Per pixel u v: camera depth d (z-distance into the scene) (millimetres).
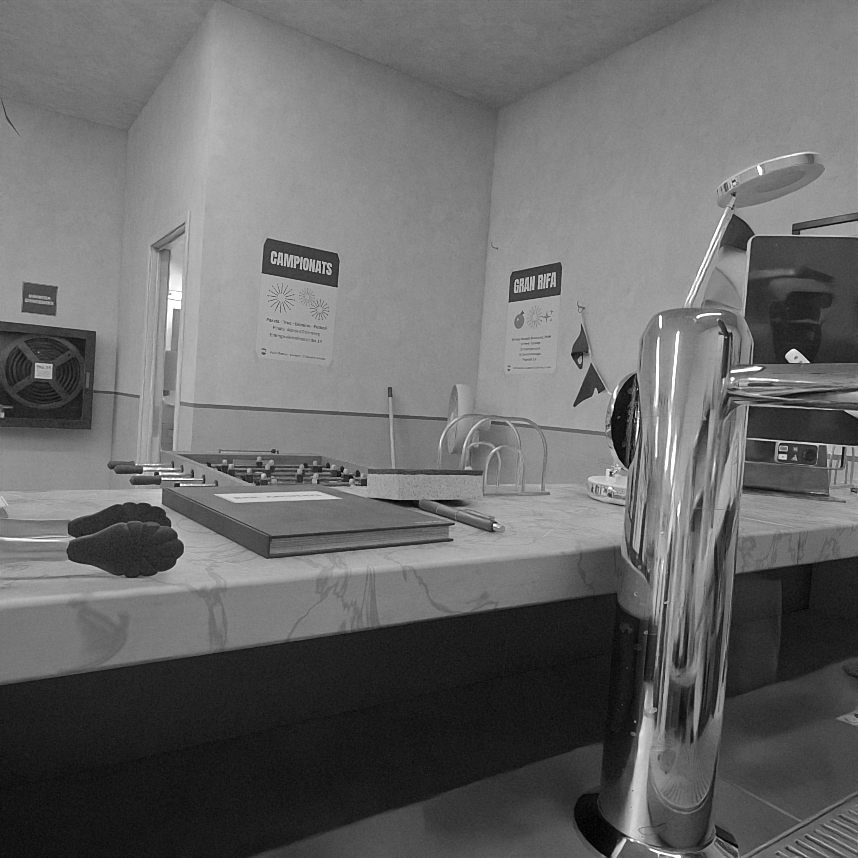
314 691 634
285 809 494
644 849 457
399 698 689
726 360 444
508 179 3993
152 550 358
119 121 4714
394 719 645
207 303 3220
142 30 3472
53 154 4628
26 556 338
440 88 3864
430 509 633
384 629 673
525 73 3636
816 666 871
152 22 3388
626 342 3235
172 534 363
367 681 666
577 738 633
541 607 794
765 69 2712
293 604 387
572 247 3548
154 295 4113
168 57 3739
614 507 764
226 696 586
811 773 599
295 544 433
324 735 605
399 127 3733
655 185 3129
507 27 3208
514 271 3917
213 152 3185
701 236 2922
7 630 308
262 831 467
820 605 1136
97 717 529
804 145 2573
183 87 3595
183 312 3397
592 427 3391
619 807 472
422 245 3873
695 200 2953
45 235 4636
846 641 984
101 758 533
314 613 394
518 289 3883
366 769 555
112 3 3242
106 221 4841
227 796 505
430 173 3868
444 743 606
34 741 505
